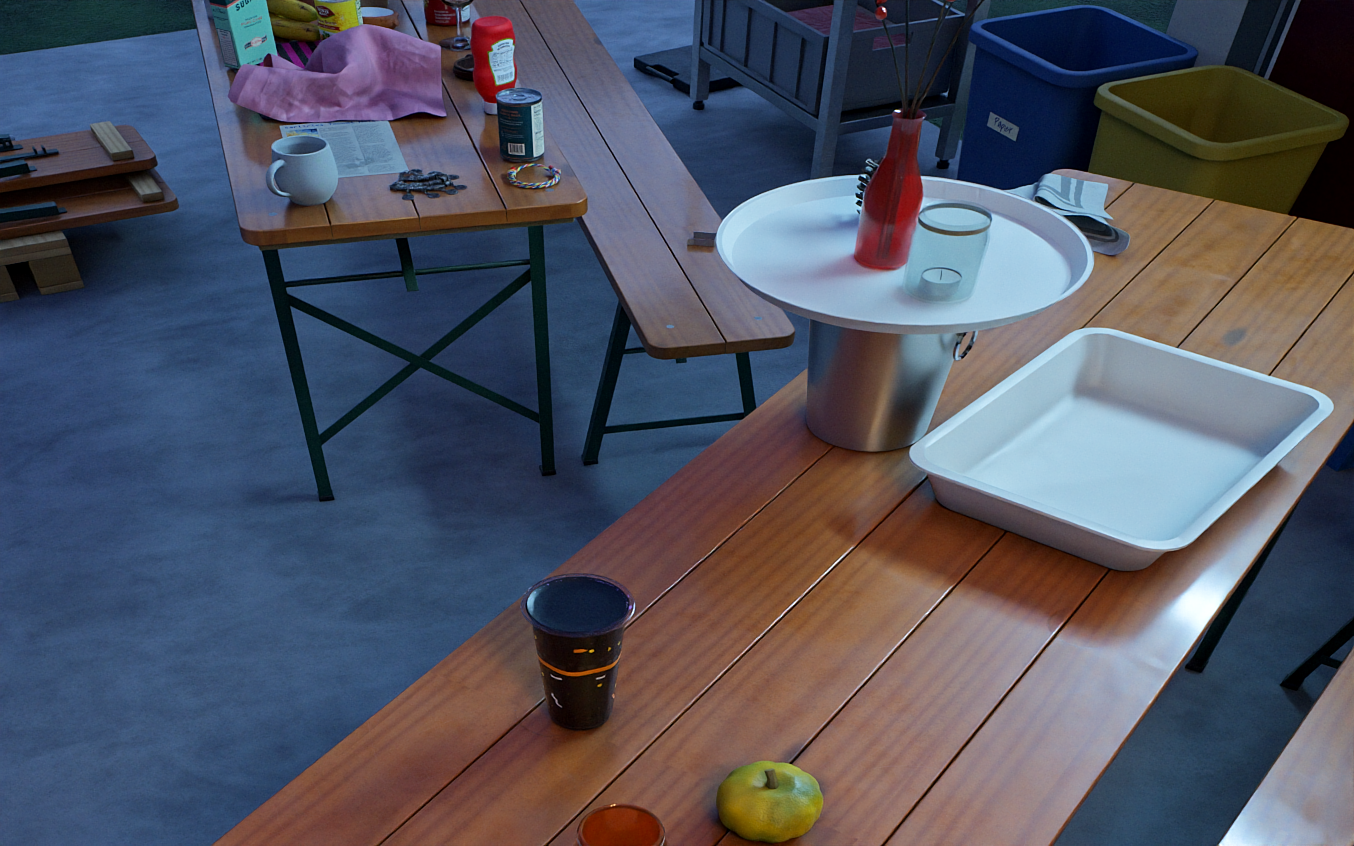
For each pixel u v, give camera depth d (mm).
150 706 2385
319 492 2762
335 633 2513
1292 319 1842
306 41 2484
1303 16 2877
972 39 3122
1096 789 2257
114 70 4277
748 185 3744
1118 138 2901
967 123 3292
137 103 4108
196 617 2543
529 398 3037
